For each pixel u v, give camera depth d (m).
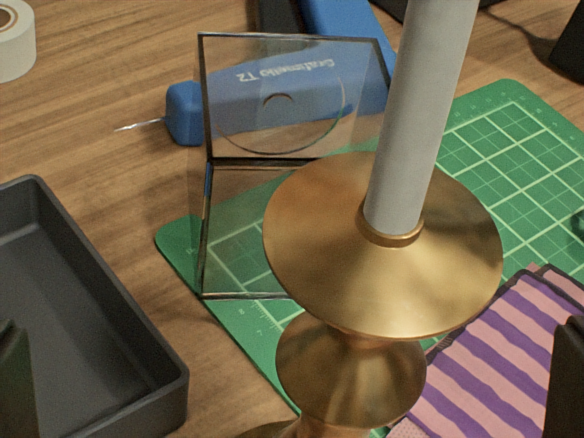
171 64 0.478
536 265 0.405
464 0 0.138
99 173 0.416
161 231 0.392
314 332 0.213
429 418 0.331
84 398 0.330
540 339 0.366
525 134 0.472
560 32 0.556
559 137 0.475
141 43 0.488
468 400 0.341
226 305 0.369
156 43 0.490
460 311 0.175
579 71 0.508
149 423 0.310
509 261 0.407
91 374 0.337
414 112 0.155
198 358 0.353
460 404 0.339
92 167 0.418
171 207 0.407
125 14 0.506
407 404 0.213
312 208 0.187
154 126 0.443
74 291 0.363
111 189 0.409
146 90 0.461
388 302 0.173
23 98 0.445
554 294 0.385
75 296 0.362
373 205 0.175
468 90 0.497
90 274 0.351
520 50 0.534
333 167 0.197
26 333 0.133
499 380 0.349
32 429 0.134
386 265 0.177
